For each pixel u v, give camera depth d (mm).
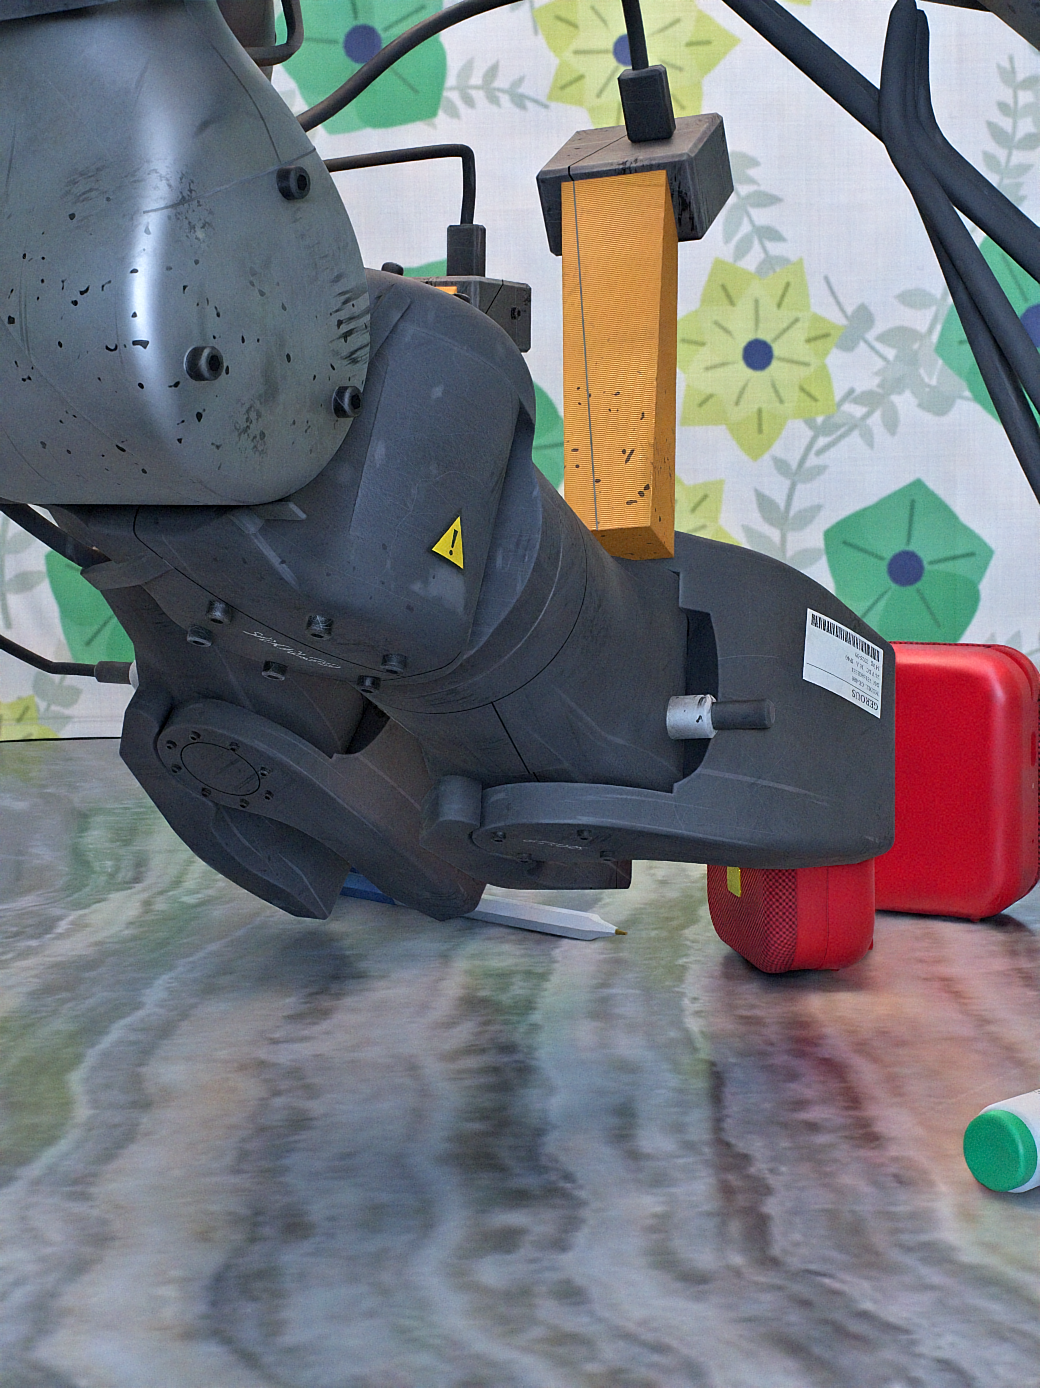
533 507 508
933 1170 541
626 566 599
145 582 465
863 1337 448
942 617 1283
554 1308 465
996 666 766
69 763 1175
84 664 759
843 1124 576
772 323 1252
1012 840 770
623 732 578
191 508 443
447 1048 651
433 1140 571
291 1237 508
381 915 817
